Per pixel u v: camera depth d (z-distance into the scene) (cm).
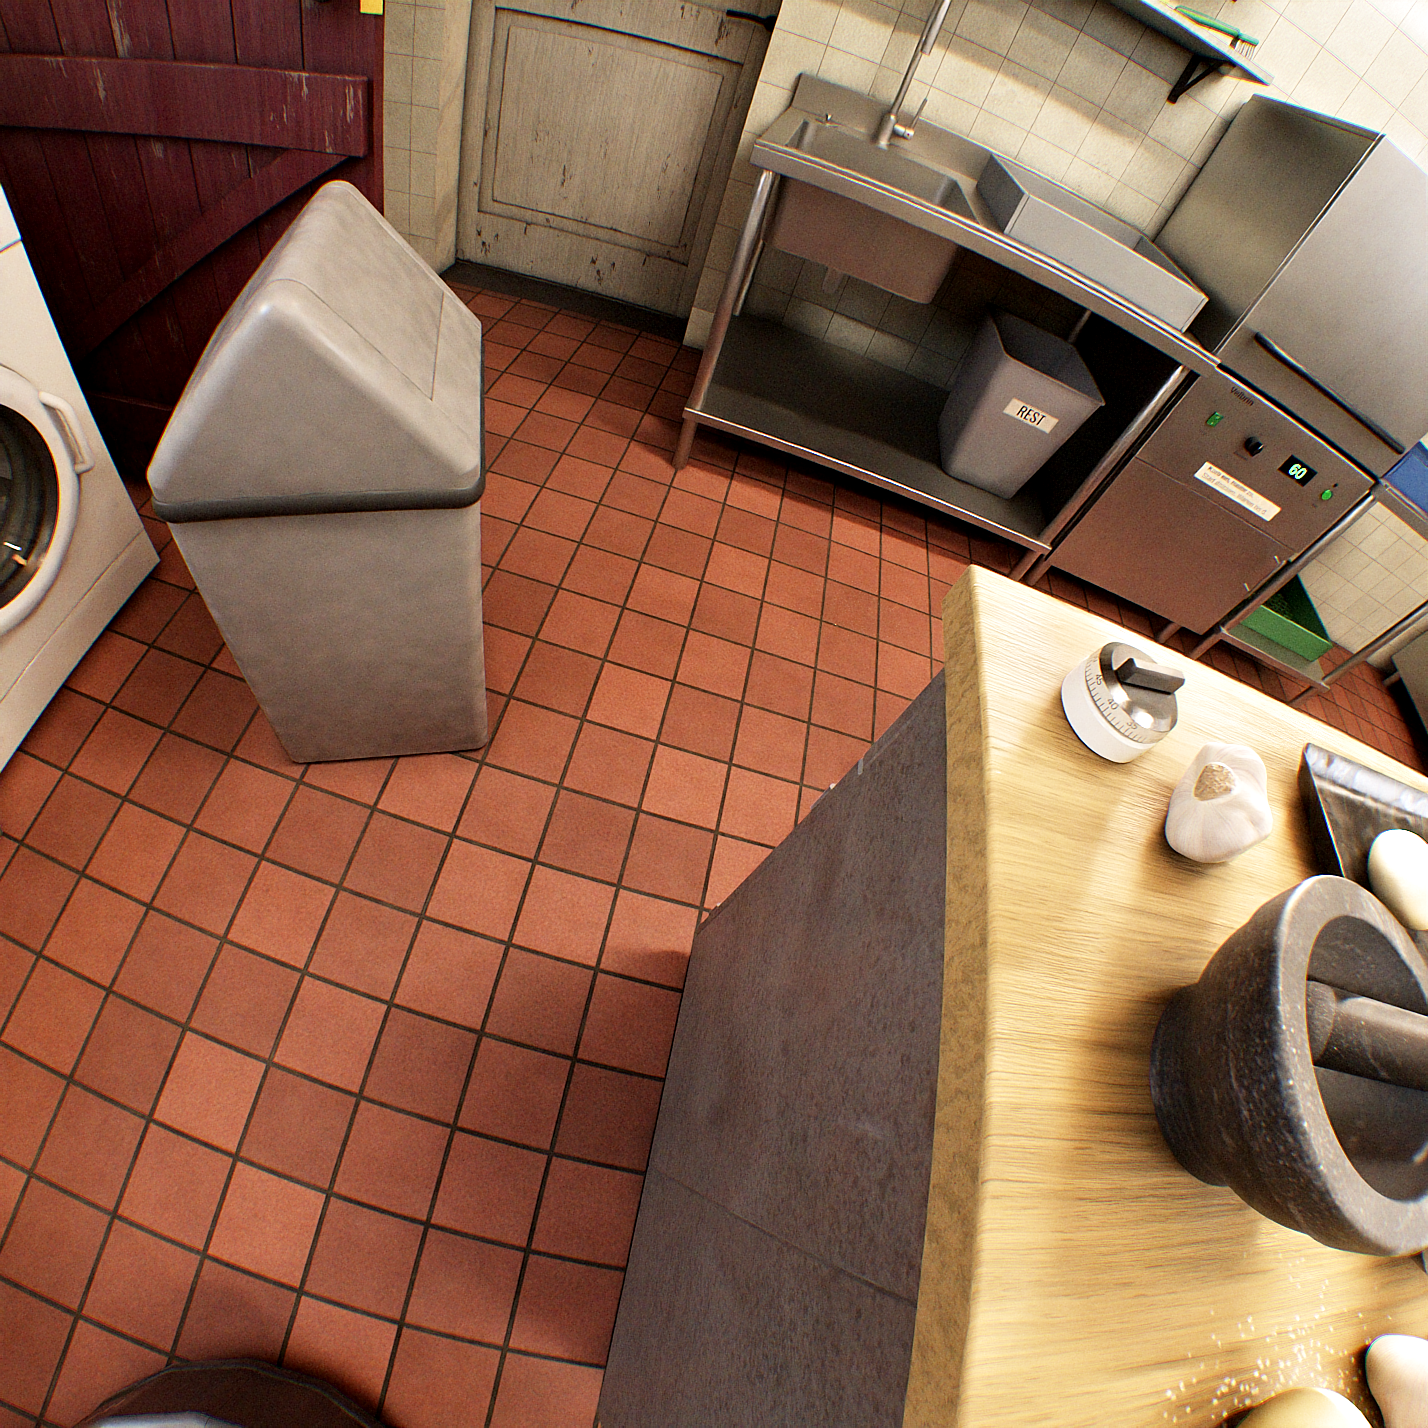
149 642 108.3
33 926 76.3
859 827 50.1
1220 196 123.9
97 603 101.0
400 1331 65.7
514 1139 85.6
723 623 151.4
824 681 150.3
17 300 63.2
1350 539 215.1
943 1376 16.9
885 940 39.5
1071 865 29.2
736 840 123.4
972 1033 24.6
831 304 196.9
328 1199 72.8
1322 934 21.9
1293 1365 17.4
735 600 156.3
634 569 153.0
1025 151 147.1
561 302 214.2
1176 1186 21.4
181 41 56.4
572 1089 92.1
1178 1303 18.5
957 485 176.5
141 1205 62.9
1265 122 108.1
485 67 158.9
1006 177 124.8
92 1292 54.2
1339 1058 18.7
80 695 98.1
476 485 69.3
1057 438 158.8
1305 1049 16.9
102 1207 60.6
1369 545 214.3
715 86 160.5
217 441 53.3
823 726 143.4
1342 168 86.4
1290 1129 15.5
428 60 145.1
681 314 224.8
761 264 189.9
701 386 155.3
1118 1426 15.5
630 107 168.1
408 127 161.8
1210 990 21.6
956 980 27.2
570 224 202.5
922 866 38.2
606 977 103.3
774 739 138.1
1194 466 144.4
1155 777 34.2
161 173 71.3
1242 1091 17.6
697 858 119.4
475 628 89.6
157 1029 76.6
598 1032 98.1
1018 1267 18.6
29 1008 70.1
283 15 55.6
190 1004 80.4
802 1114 41.6
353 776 108.7
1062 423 154.6
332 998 88.5
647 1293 59.6
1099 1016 25.1
